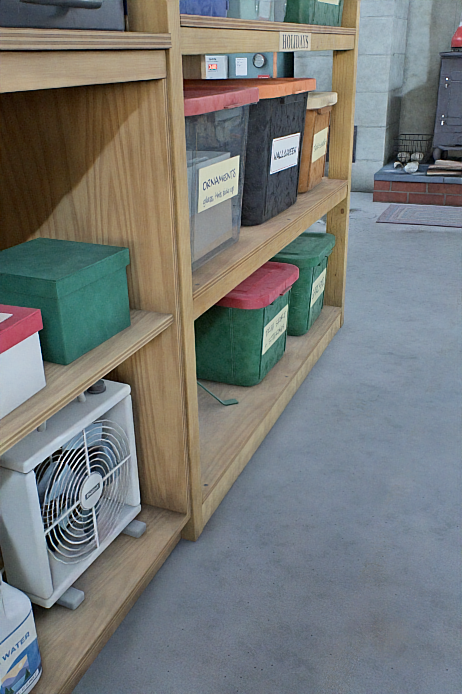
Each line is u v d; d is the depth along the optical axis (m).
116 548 1.154
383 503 1.372
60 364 0.912
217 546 1.263
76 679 0.989
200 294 1.140
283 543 1.267
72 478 1.014
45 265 0.915
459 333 2.174
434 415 1.694
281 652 1.039
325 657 1.029
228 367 1.688
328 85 4.173
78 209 1.073
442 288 2.583
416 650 1.038
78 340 0.922
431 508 1.354
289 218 1.589
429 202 3.932
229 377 1.701
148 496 1.255
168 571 1.205
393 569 1.198
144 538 1.176
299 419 1.690
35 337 0.820
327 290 2.205
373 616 1.101
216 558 1.233
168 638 1.068
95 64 0.788
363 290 2.582
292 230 1.590
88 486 1.052
